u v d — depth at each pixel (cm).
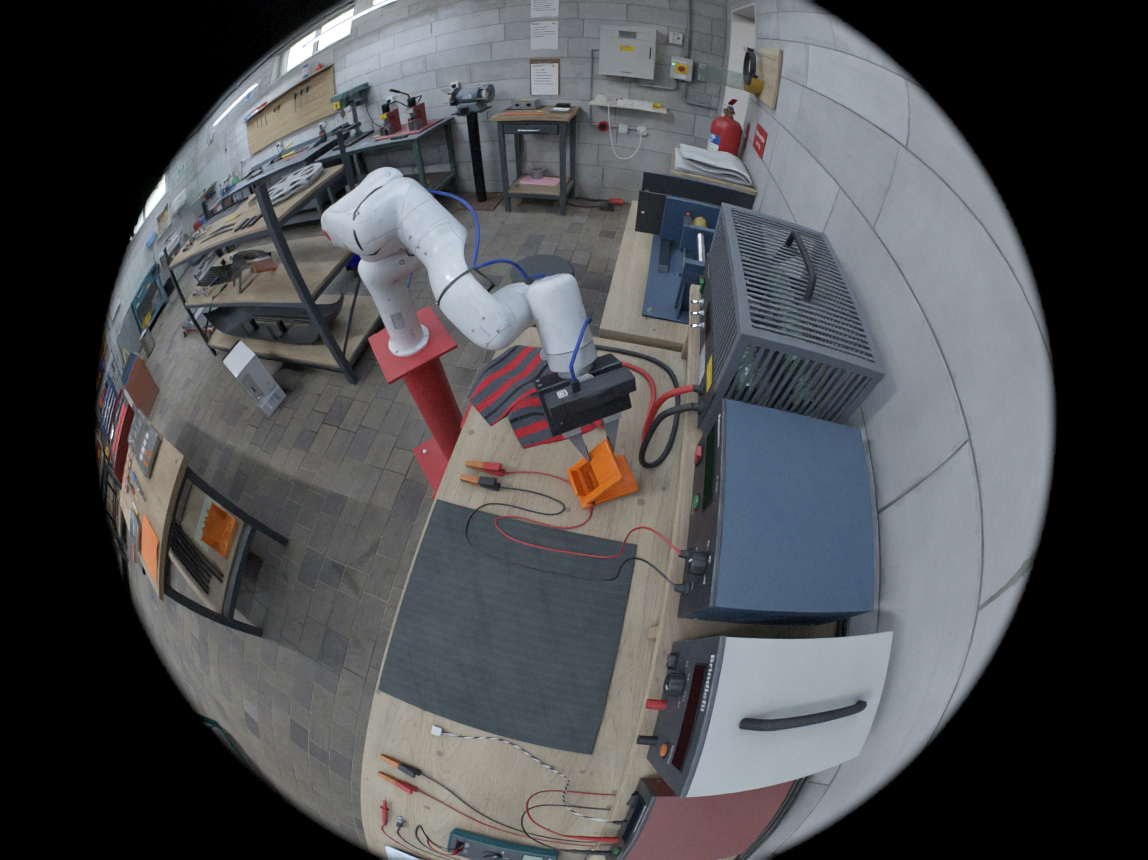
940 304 30.2
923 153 23.3
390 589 137.2
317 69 164.3
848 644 24.2
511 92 227.6
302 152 240.5
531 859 26.7
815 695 22.0
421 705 48.8
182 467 76.5
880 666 22.1
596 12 152.8
